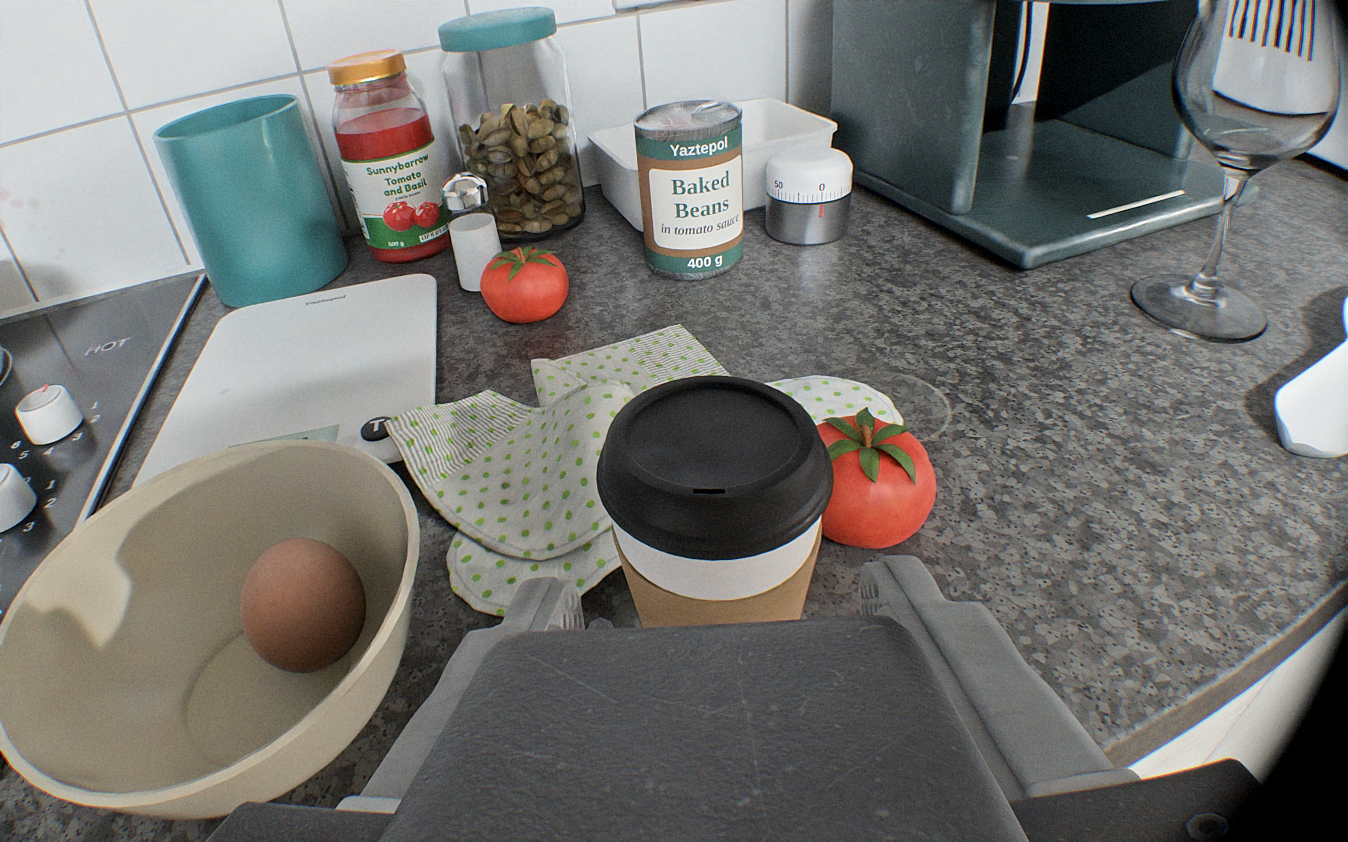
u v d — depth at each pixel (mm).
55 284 607
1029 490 294
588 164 683
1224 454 290
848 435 277
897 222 535
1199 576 241
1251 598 228
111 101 550
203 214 501
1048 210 470
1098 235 437
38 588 227
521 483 332
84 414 429
